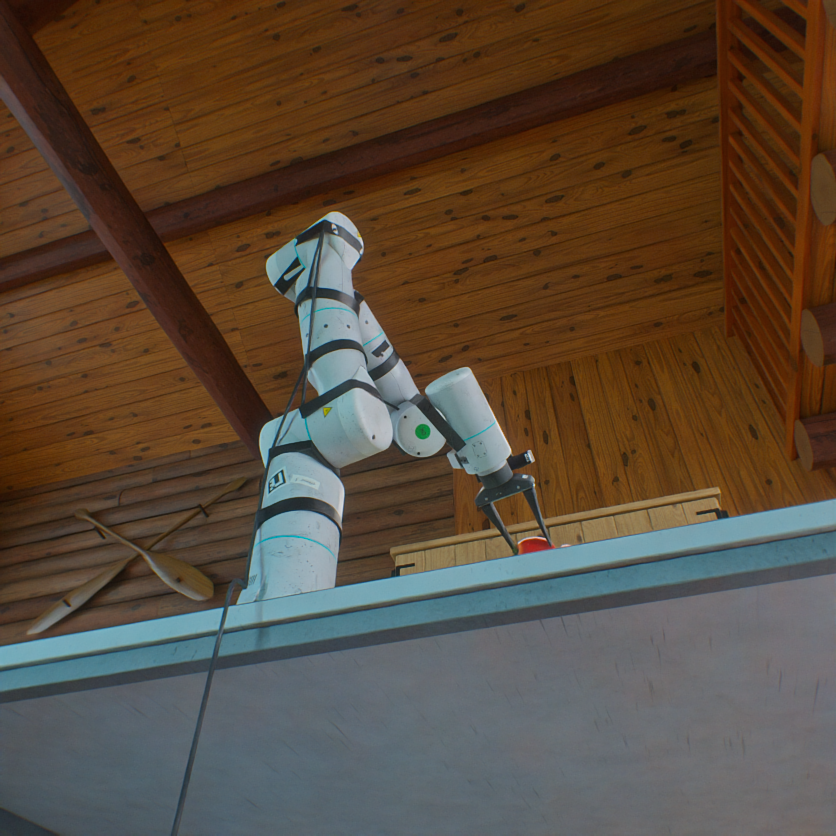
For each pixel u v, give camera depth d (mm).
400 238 4179
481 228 4090
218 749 1111
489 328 4221
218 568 3895
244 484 4313
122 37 4164
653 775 1173
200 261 4414
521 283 4128
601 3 3718
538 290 4121
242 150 4207
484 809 1293
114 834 1410
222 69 4114
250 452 4483
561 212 3998
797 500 3097
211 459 4591
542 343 4191
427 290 4227
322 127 4100
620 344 4119
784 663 906
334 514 1041
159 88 4200
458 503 3684
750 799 1247
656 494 3345
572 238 4023
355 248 1328
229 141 4207
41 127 3020
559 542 2554
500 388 4204
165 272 3579
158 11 4095
